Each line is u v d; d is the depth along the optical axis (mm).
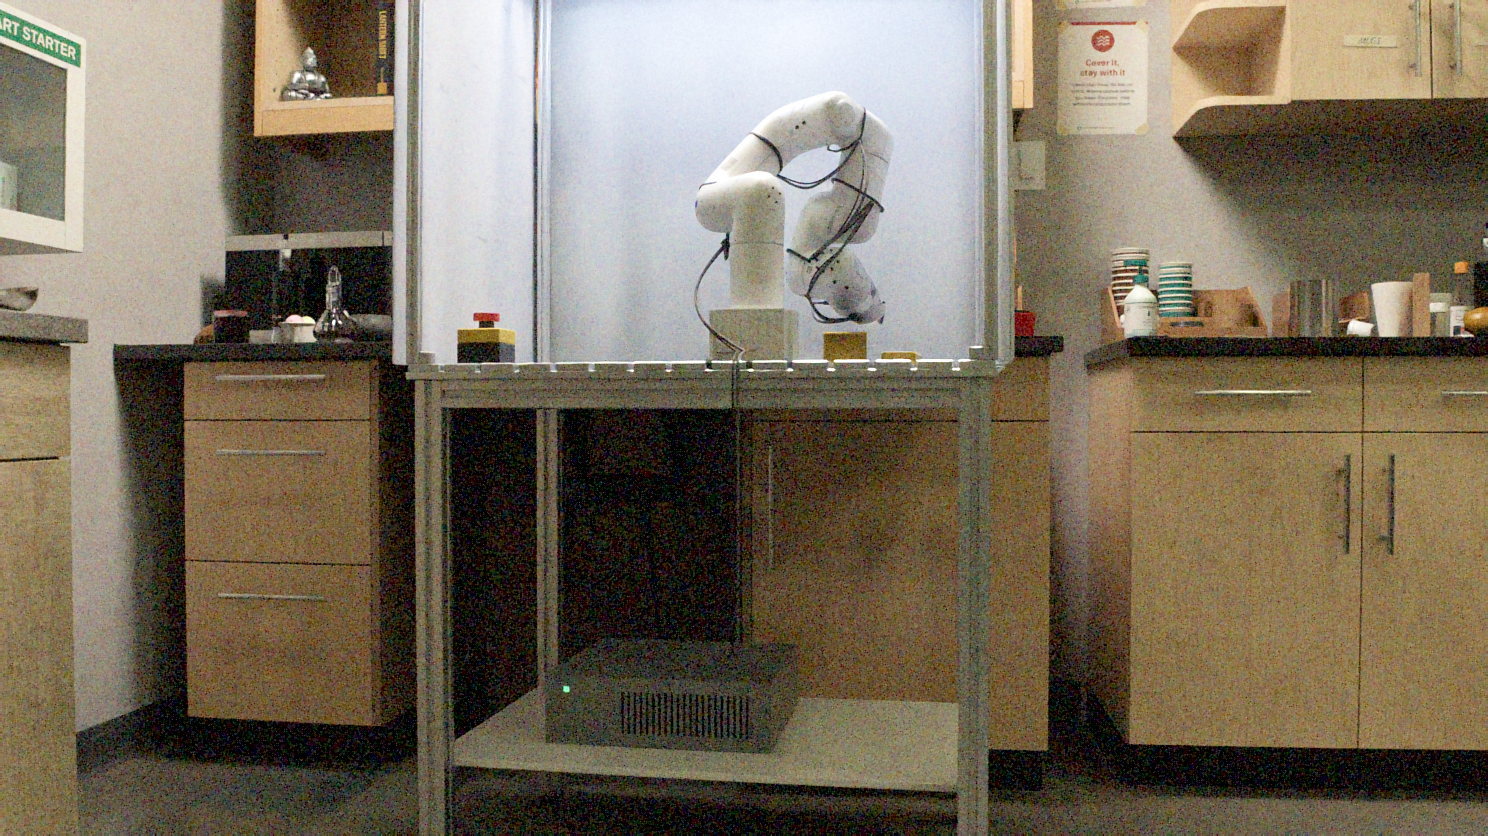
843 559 2376
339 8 3189
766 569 2397
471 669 3033
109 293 2547
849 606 2376
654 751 1884
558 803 2339
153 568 2703
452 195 2002
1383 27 2530
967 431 1665
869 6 2284
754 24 2317
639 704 1903
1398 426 2290
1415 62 2489
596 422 3100
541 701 2210
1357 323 2474
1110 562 2602
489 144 2136
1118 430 2507
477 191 2087
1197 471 2342
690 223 2345
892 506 2363
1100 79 2935
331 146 3205
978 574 1665
